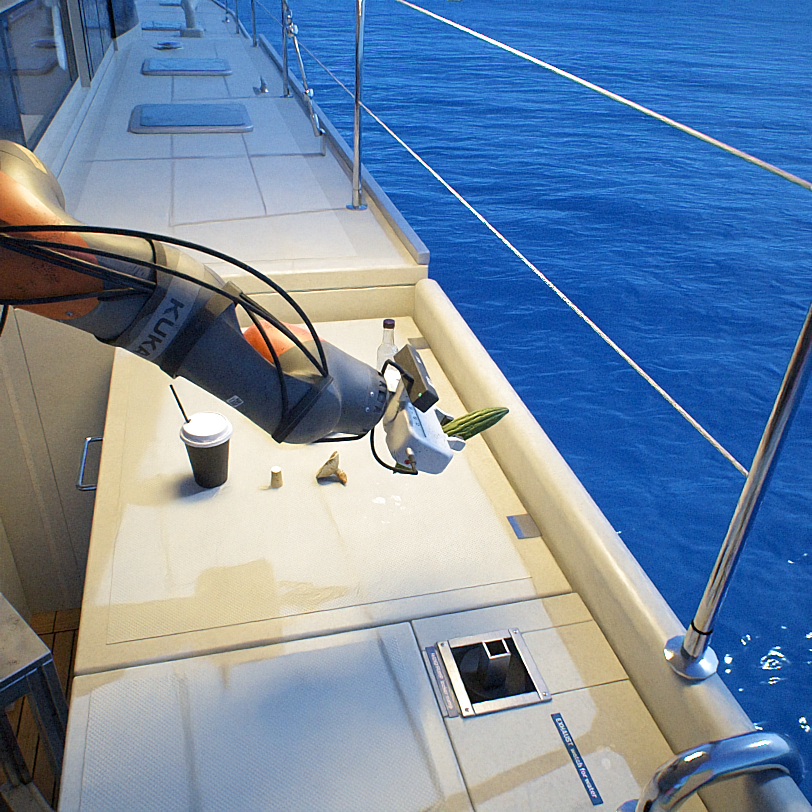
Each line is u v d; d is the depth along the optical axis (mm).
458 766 948
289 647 1087
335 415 954
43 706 1076
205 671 1043
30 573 2219
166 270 738
